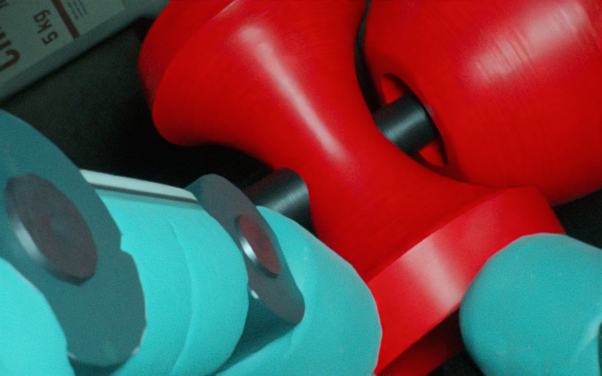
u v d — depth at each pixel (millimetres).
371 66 175
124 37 643
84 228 57
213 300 73
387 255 139
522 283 108
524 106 148
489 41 147
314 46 163
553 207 286
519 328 106
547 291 105
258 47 159
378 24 164
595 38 145
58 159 60
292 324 85
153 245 65
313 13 163
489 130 152
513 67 146
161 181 712
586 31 145
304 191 161
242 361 89
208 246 75
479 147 154
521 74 146
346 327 98
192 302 70
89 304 53
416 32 154
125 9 435
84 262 54
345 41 170
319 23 164
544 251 110
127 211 66
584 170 157
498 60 147
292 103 161
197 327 71
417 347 169
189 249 71
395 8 159
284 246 94
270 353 89
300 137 160
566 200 167
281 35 160
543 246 111
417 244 136
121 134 708
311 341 93
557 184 159
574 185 160
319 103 161
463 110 152
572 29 145
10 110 630
